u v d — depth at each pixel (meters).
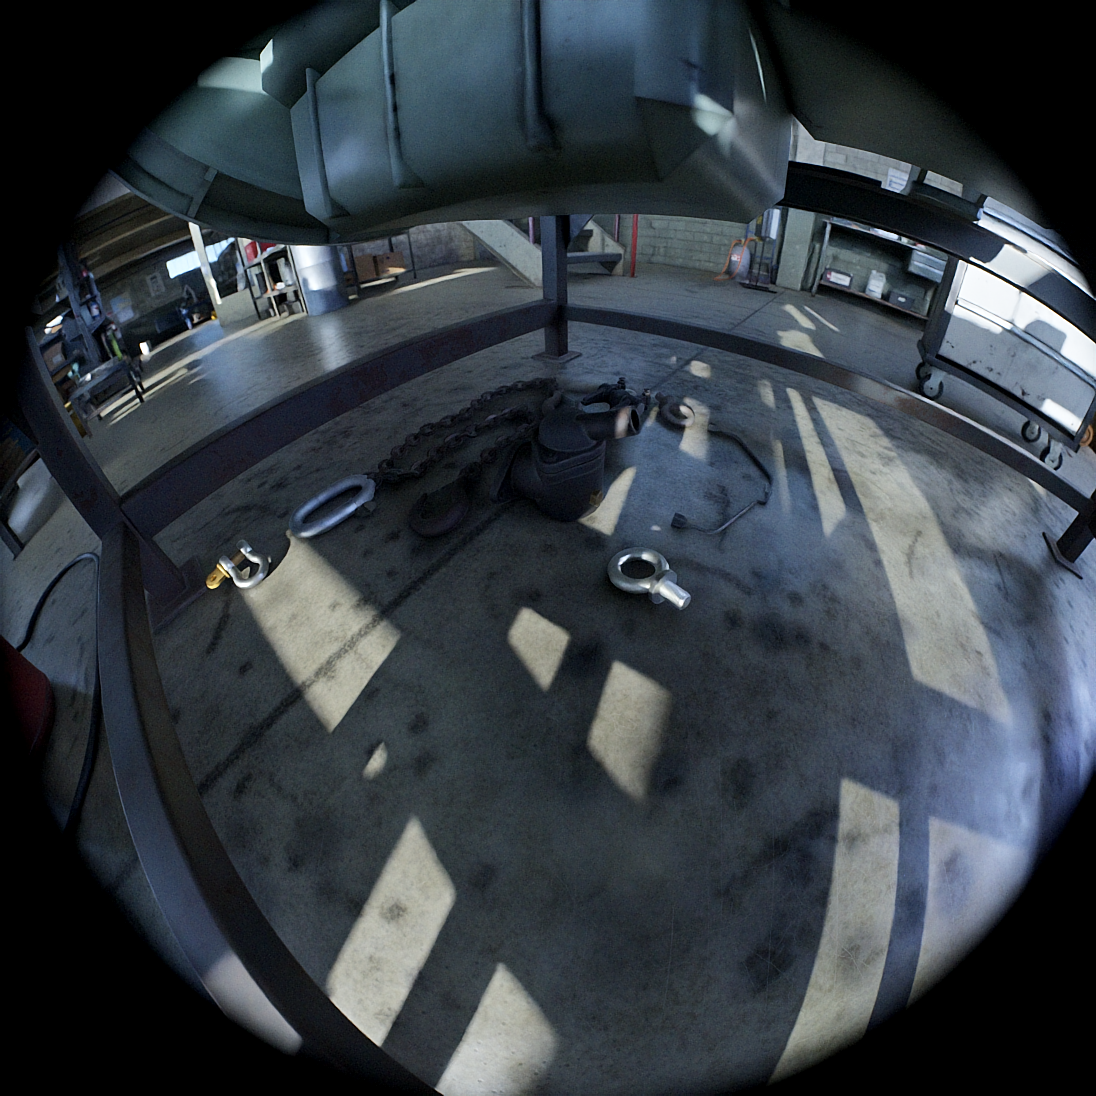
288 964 0.081
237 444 0.400
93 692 0.245
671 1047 0.107
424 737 0.288
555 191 0.182
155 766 0.118
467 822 0.239
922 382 0.935
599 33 0.075
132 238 4.146
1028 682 0.248
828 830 0.210
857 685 0.300
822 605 0.375
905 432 0.727
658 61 0.080
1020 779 0.174
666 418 0.675
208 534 0.485
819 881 0.182
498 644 0.358
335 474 0.590
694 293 2.116
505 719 0.303
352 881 0.194
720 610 0.380
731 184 0.175
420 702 0.312
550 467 0.399
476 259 5.818
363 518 0.501
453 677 0.331
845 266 2.975
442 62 0.106
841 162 2.239
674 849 0.220
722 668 0.331
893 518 0.484
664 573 0.369
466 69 0.106
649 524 0.480
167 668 0.306
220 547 0.461
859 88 0.085
